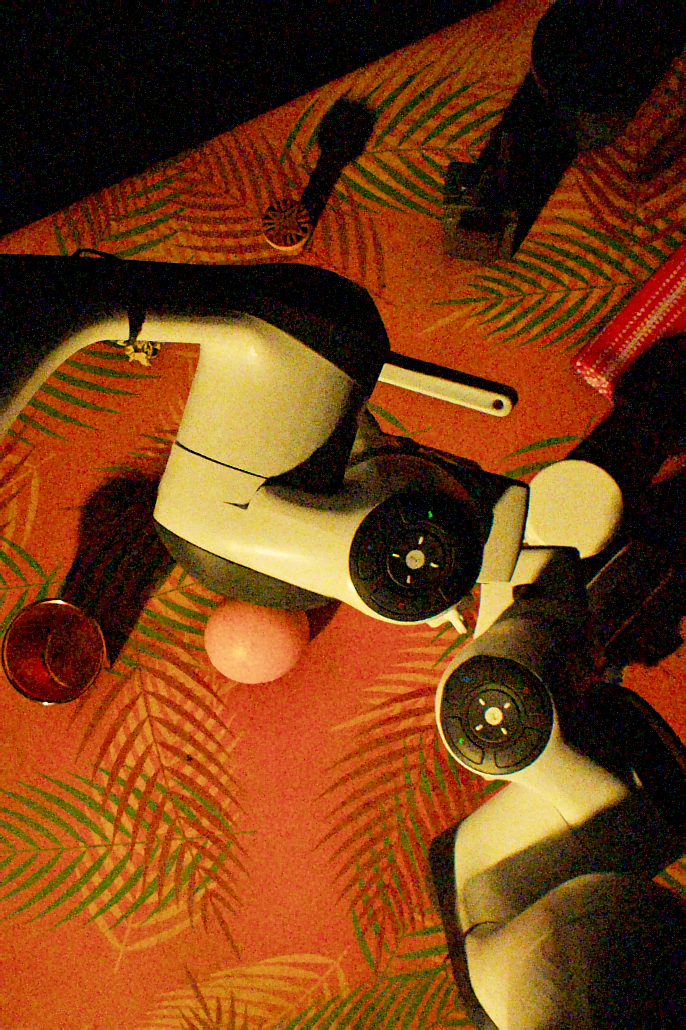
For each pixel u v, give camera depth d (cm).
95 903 145.7
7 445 151.5
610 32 130.0
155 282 91.3
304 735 144.4
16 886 146.9
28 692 138.6
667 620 140.7
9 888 147.0
